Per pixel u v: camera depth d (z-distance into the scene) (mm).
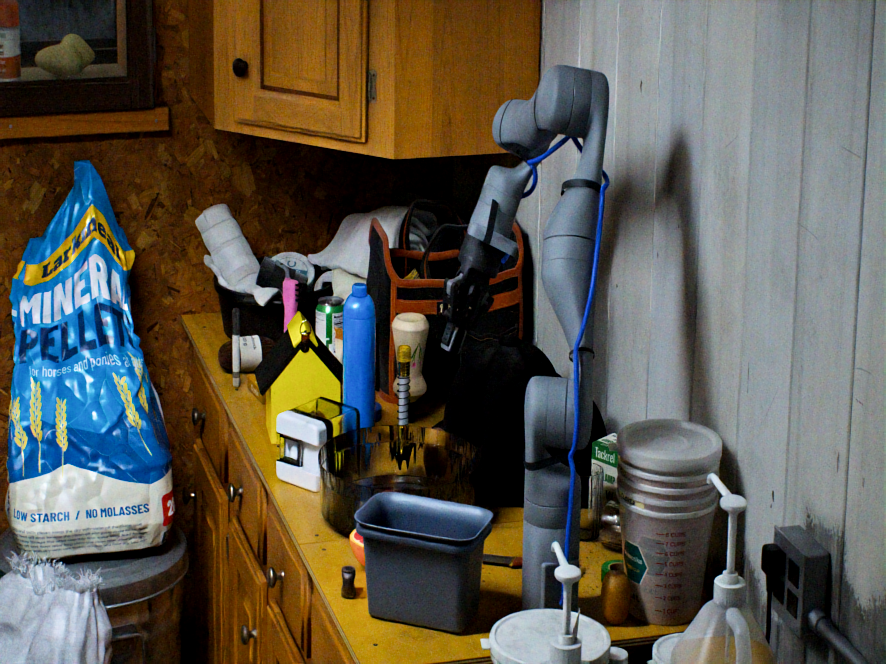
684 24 3700
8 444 4689
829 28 3181
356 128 4389
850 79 3126
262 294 4675
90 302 4704
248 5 4456
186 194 4910
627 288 4024
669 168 3797
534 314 4553
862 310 3126
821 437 3275
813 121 3247
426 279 4444
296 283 4635
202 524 4865
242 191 4945
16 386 4623
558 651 3191
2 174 4782
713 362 3656
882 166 3046
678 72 3736
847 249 3162
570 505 3510
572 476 3502
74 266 4720
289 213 4988
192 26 4777
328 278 4798
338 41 4385
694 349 3733
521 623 3428
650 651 3632
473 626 3574
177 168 4891
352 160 5003
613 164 4063
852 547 3194
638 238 3958
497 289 4484
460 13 4357
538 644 3361
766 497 3477
